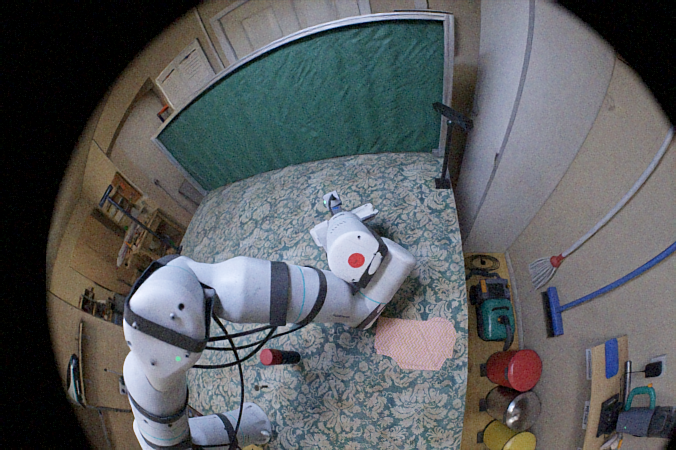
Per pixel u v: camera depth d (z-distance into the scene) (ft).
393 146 2.631
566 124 1.279
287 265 0.985
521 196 2.847
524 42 0.545
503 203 3.114
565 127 1.329
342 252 1.068
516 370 2.790
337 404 1.605
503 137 1.899
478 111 2.343
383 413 1.534
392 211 2.282
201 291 0.612
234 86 1.341
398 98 1.854
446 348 1.650
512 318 3.613
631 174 0.731
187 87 1.419
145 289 0.309
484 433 3.283
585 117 0.996
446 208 2.210
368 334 1.813
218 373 1.819
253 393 1.703
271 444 1.473
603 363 1.062
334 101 1.915
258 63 1.131
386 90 1.751
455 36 1.406
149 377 0.307
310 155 2.814
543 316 3.137
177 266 0.540
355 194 2.464
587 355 1.778
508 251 4.653
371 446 1.421
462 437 3.432
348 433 1.490
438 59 1.233
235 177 3.126
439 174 2.437
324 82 1.624
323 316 1.101
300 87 1.640
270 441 1.488
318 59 1.286
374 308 1.403
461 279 1.884
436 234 2.098
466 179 3.748
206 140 2.092
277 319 0.878
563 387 2.169
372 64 1.404
